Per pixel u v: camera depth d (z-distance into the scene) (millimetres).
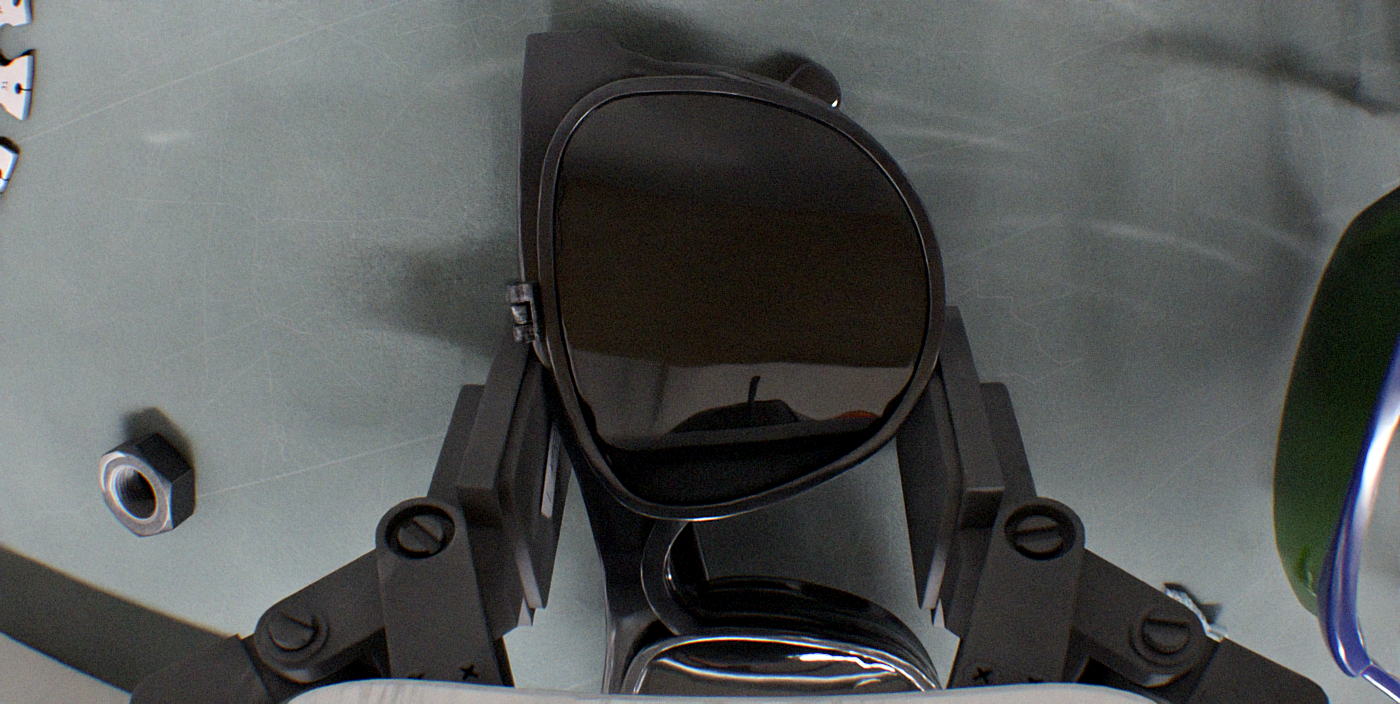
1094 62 161
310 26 166
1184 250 163
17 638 185
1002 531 110
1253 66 159
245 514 176
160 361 174
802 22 162
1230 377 164
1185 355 164
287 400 173
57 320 175
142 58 168
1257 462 166
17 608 184
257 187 169
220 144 169
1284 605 168
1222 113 160
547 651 175
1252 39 159
